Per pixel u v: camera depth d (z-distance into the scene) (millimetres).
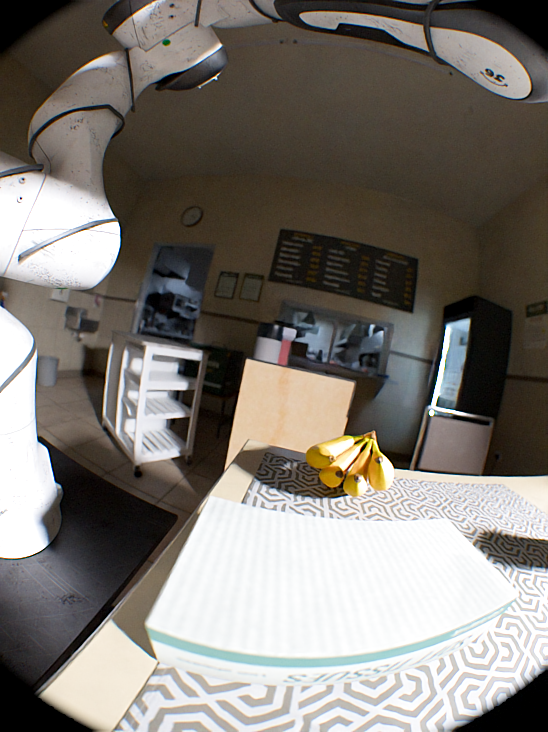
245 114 1587
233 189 2676
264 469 365
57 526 157
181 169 2603
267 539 127
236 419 1051
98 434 1515
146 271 2860
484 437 707
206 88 1224
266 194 2616
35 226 111
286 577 96
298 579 95
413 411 2393
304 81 1097
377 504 299
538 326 1249
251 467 364
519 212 1350
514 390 1504
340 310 2508
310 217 2544
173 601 65
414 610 66
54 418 1428
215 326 2698
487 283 2092
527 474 1066
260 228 2626
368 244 2455
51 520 151
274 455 429
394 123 1308
